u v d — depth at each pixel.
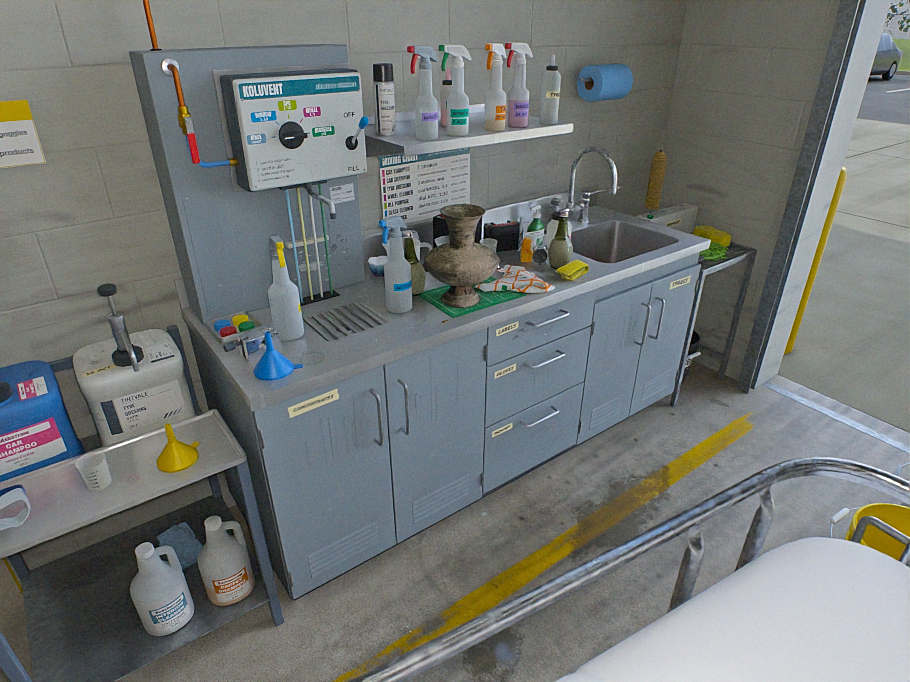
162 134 1.530
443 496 2.105
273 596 1.831
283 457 1.607
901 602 0.655
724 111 2.801
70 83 1.513
